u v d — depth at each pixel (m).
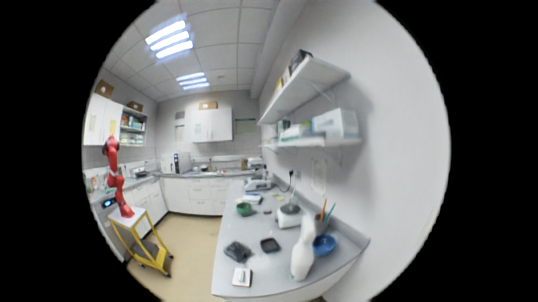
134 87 0.925
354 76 0.310
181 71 1.286
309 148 0.744
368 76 0.243
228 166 2.456
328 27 0.298
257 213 0.700
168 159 1.627
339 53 0.333
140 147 1.454
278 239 0.435
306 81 0.429
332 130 0.363
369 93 0.267
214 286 0.137
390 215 0.169
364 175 0.330
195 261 0.713
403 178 0.154
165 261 0.465
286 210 0.565
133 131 1.180
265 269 0.254
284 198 0.917
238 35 0.879
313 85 0.436
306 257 0.185
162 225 1.170
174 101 2.142
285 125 0.852
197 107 2.291
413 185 0.107
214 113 2.076
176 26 0.410
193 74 1.495
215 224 1.653
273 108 0.838
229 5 0.380
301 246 0.208
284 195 0.980
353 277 0.156
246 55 1.312
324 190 0.584
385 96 0.202
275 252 0.348
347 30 0.209
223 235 0.455
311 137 0.354
